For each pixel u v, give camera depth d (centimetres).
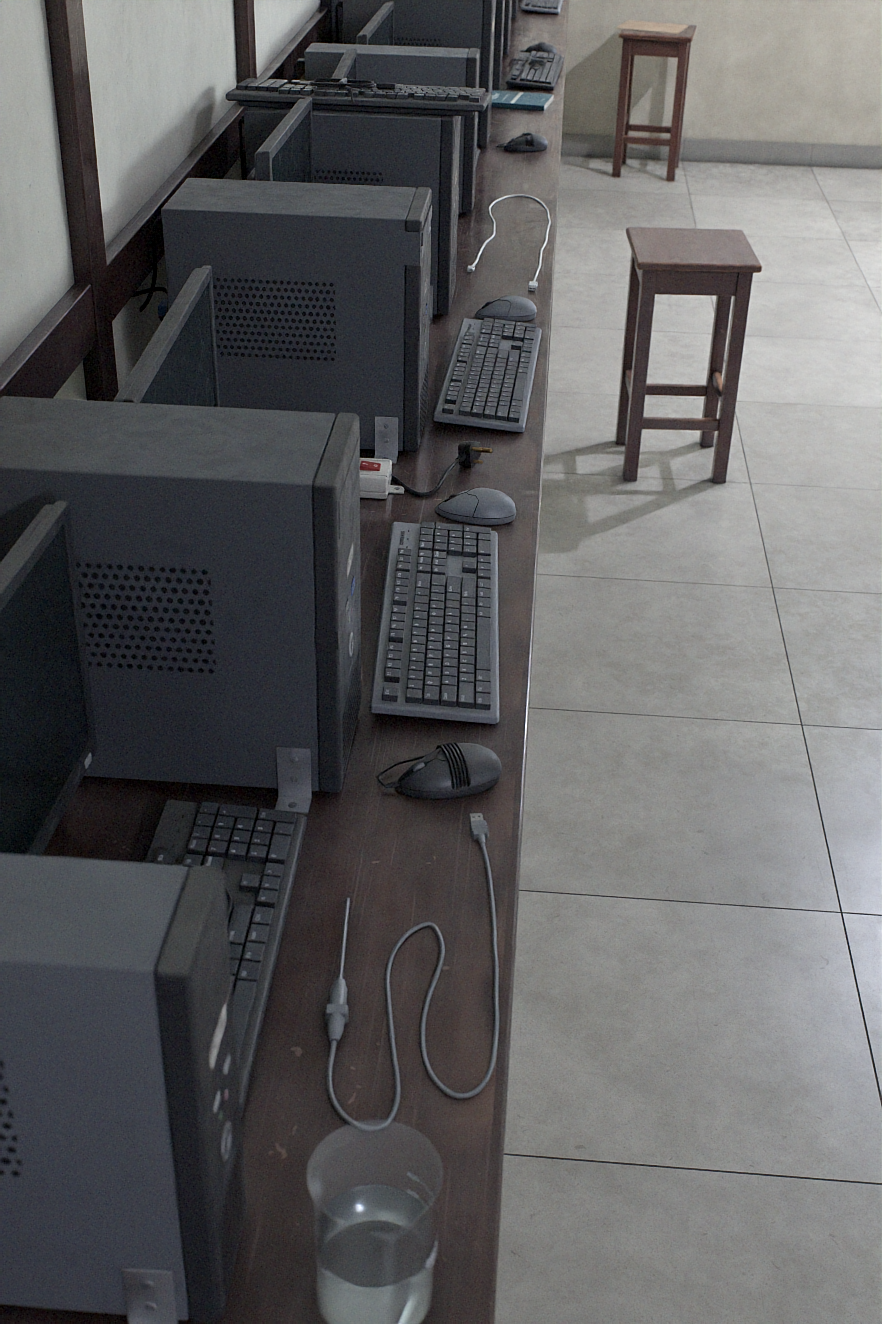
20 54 175.0
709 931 270.4
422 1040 128.2
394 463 226.2
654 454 443.0
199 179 225.0
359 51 321.4
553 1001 255.0
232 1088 103.6
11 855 96.6
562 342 519.6
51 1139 96.4
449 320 279.2
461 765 156.4
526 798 302.2
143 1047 91.4
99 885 94.3
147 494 140.1
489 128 392.5
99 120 206.5
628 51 675.0
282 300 217.2
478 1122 121.3
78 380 204.2
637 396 414.1
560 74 468.4
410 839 151.4
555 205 345.1
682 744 319.1
